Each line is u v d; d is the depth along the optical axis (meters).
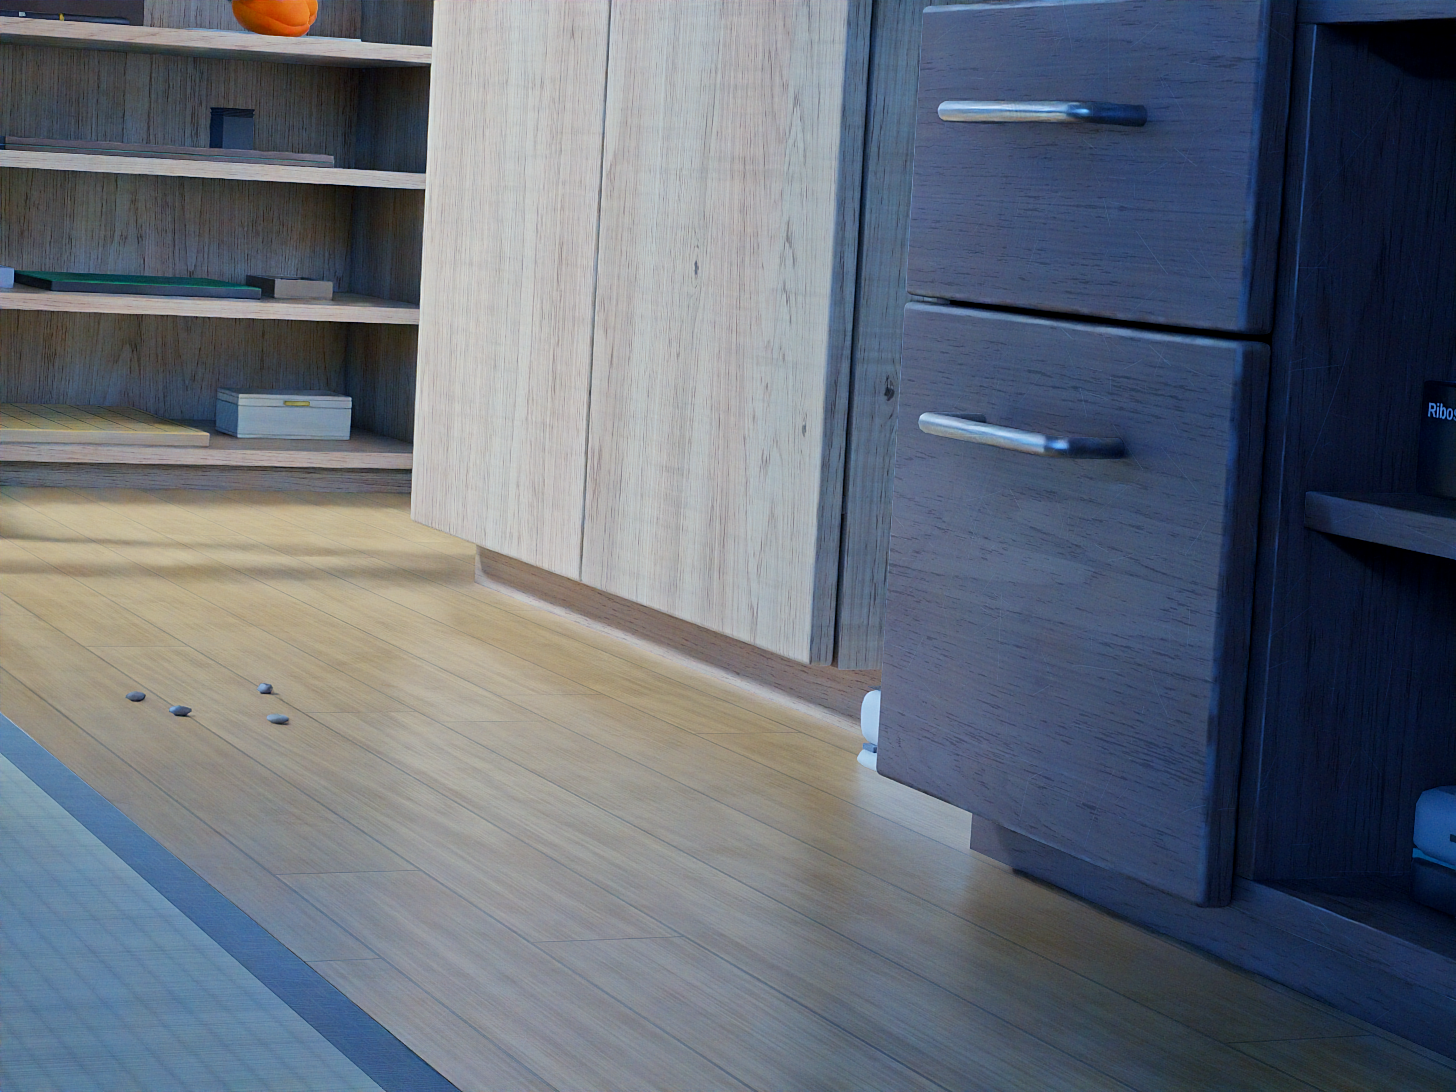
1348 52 1.447
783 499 2.128
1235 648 1.471
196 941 1.492
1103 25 1.563
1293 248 1.452
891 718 1.758
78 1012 1.358
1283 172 1.453
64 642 2.371
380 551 3.040
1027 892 1.701
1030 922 1.631
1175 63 1.504
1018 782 1.631
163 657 2.327
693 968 1.495
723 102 2.221
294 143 3.852
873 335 2.081
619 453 2.385
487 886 1.642
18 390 3.763
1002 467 1.649
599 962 1.496
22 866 1.627
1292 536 1.465
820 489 2.082
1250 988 1.518
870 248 2.074
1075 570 1.582
